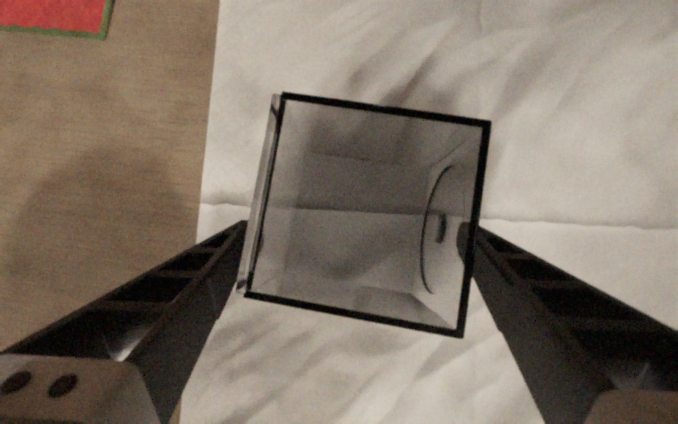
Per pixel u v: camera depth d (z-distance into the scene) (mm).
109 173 201
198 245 113
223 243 114
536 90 189
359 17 200
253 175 195
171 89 204
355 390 180
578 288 83
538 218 183
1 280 199
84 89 208
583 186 182
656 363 70
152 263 194
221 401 183
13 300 197
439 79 193
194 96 203
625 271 177
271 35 203
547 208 182
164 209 197
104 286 195
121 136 203
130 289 90
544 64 191
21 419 54
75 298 195
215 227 193
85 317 80
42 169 204
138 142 202
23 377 61
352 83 197
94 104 206
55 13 212
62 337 76
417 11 198
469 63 193
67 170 203
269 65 201
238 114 199
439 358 178
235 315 188
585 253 179
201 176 198
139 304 82
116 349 86
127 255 196
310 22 202
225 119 199
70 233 199
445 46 195
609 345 70
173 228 196
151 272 96
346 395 180
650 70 187
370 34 199
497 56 192
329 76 198
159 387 72
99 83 208
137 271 194
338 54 199
